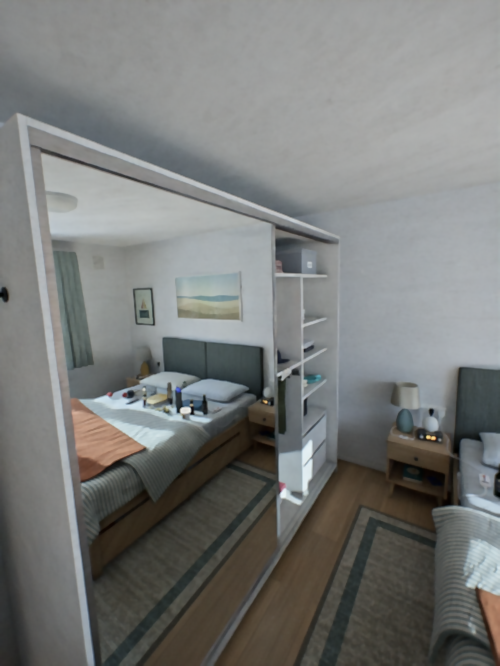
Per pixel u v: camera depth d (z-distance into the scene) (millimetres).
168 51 866
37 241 713
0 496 1150
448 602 1147
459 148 1574
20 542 1084
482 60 945
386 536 2134
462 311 2361
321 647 1495
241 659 1462
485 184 2183
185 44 844
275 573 1893
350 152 1577
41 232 728
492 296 2245
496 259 2204
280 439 2501
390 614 1633
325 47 871
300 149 1522
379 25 803
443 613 1136
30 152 701
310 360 2879
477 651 986
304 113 1204
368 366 2822
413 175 1953
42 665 1137
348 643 1508
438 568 1383
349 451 3040
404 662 1425
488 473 1922
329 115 1224
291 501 2396
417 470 2548
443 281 2404
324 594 1753
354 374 2907
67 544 837
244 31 807
